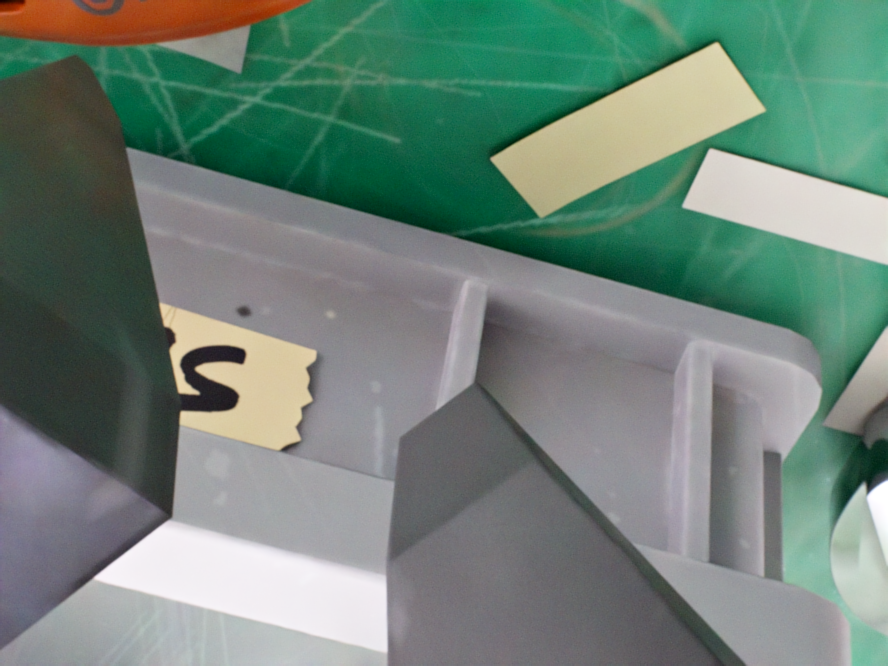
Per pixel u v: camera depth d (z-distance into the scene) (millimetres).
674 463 234
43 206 70
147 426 57
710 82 226
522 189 243
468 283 242
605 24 222
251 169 250
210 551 194
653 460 236
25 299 56
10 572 56
